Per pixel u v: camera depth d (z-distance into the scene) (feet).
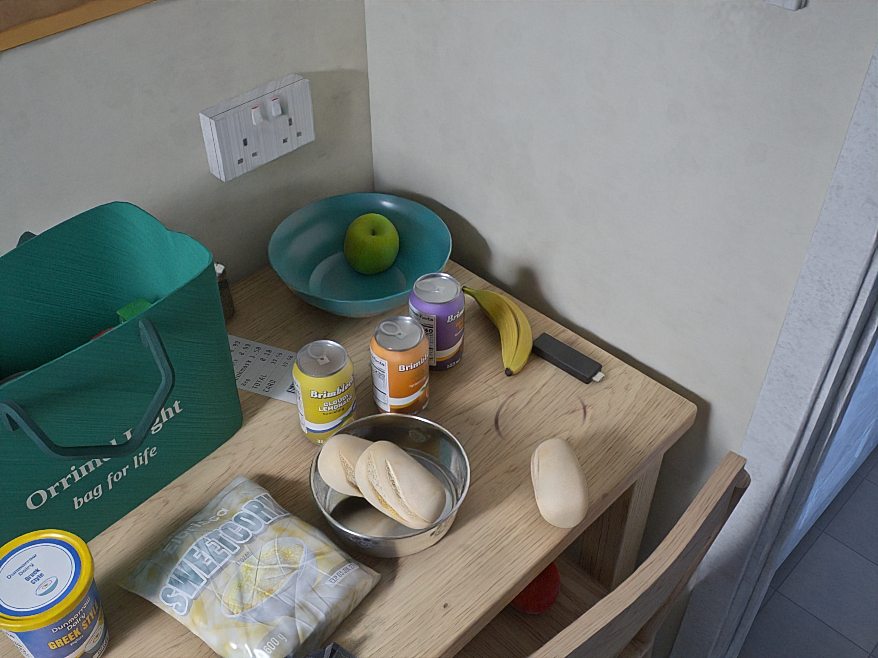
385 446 2.867
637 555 4.434
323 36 3.821
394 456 2.838
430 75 3.820
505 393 3.534
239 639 2.599
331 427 3.229
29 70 2.974
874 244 2.703
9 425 2.495
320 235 4.120
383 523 3.054
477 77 3.624
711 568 3.994
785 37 2.628
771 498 3.520
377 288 3.993
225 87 3.581
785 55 2.655
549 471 3.007
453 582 2.900
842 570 5.721
